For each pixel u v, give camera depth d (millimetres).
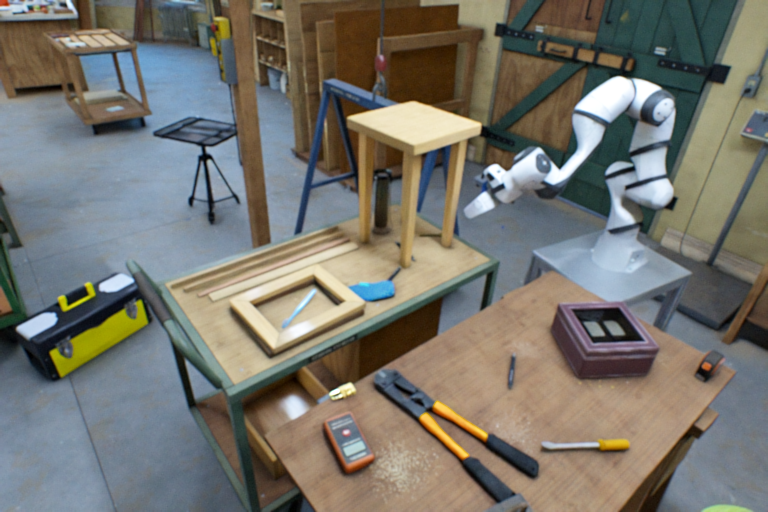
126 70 6821
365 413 1204
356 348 1736
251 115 2547
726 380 1341
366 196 1667
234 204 3641
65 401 2095
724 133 2894
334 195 3827
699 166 3055
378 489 1041
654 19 2996
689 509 1796
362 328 1392
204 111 5441
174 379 2219
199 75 6742
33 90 5863
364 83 3696
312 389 1859
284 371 1259
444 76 4181
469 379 1309
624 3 3100
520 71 3846
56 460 1865
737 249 3035
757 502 1829
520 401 1253
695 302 2744
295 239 1778
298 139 4324
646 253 2004
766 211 2853
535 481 1070
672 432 1191
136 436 1965
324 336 1358
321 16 3782
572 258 1951
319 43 3595
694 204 3148
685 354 1421
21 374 2210
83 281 2796
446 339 1436
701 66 2859
